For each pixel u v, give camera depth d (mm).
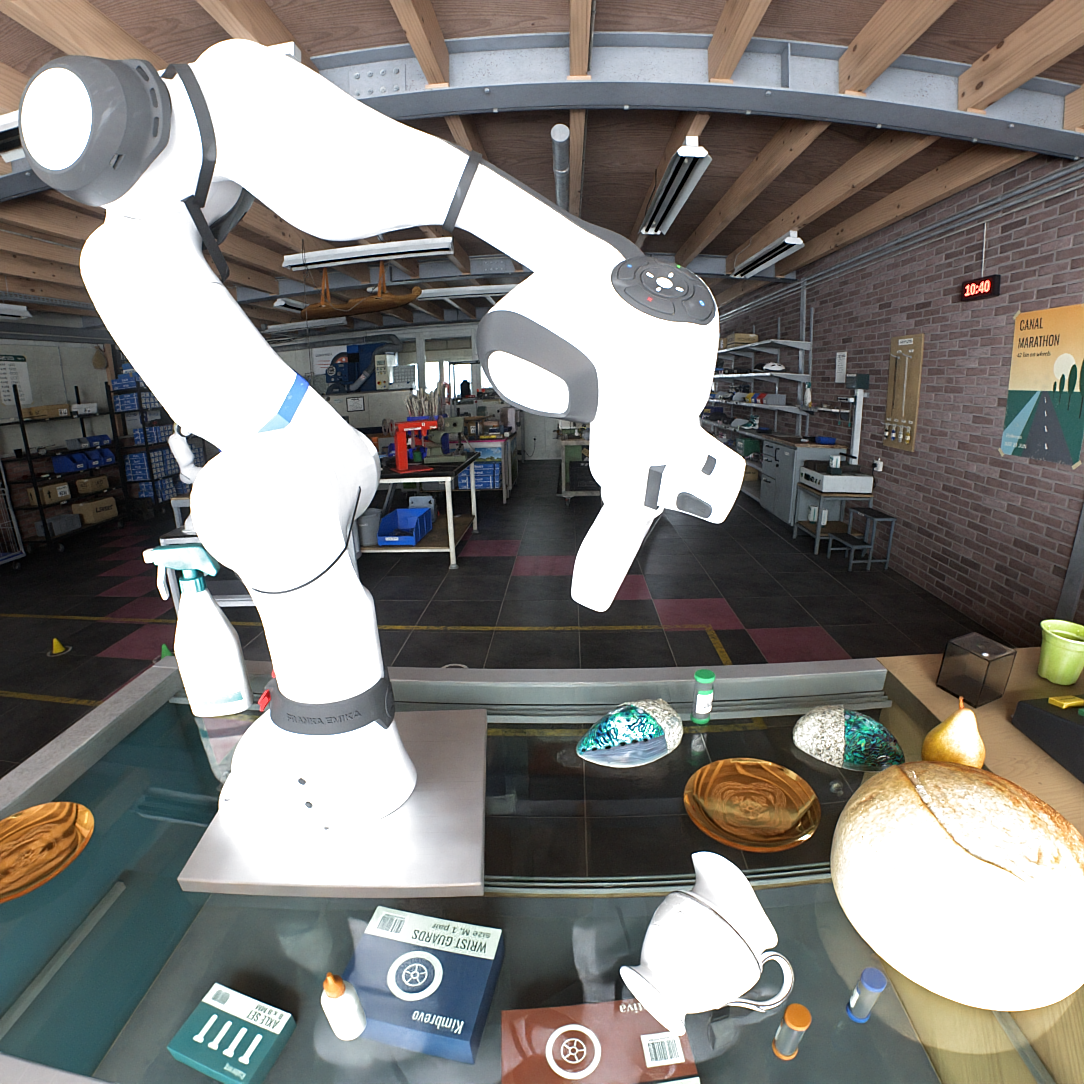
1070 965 280
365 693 500
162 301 373
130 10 1389
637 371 338
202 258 413
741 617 3330
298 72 317
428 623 3344
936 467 3482
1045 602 2499
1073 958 281
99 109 275
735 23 1523
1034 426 2535
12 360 4988
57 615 3404
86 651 2869
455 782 579
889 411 4027
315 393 480
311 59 1838
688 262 5236
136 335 376
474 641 3104
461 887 444
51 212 2753
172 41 1588
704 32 1773
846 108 1919
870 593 3628
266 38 1517
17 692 2372
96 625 3246
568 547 4853
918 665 812
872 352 4242
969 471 3128
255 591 426
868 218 3622
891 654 2755
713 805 554
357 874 448
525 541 5062
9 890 395
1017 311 2571
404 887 439
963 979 304
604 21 1731
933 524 3549
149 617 3396
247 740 515
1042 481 2507
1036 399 2504
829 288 4904
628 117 2535
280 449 377
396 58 1904
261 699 497
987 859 335
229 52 305
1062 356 2296
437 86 1880
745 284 6725
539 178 3437
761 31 1736
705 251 5435
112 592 3879
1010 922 298
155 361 383
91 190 307
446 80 1892
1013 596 2749
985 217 2706
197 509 355
